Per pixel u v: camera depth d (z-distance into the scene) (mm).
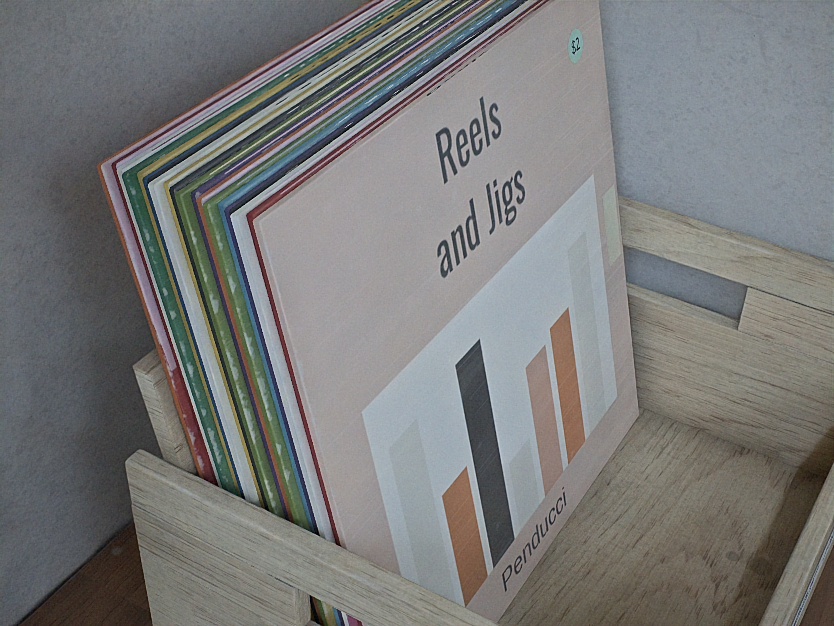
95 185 639
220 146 509
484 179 606
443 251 582
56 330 650
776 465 805
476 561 659
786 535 754
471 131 589
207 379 536
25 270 614
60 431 682
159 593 622
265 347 501
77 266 648
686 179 798
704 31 737
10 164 580
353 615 534
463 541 643
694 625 696
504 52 605
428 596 510
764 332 760
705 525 760
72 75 597
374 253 532
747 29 722
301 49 587
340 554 527
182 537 579
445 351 598
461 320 607
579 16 672
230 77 710
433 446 601
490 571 675
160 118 667
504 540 685
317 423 514
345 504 541
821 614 720
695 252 756
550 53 648
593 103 703
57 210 620
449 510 624
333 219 503
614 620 698
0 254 594
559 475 738
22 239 604
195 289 509
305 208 485
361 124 527
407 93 553
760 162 763
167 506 571
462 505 636
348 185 508
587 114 699
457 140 579
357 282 524
